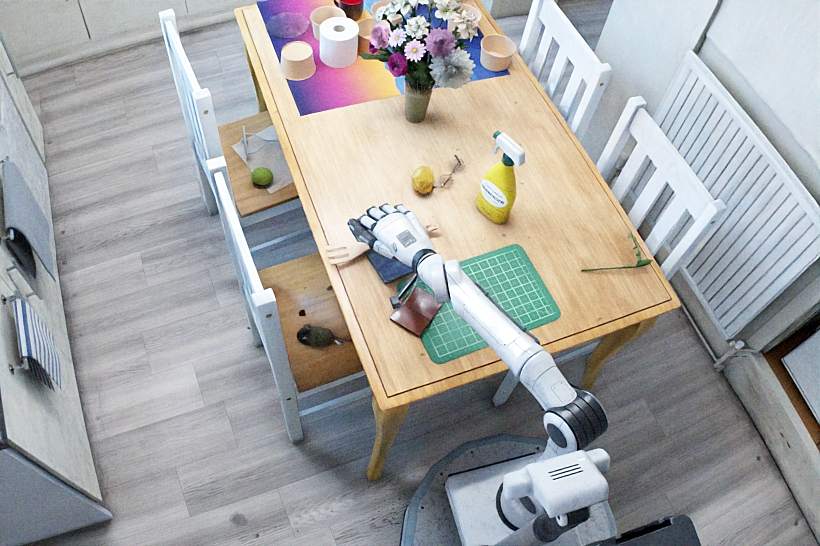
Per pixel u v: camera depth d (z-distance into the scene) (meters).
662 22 2.183
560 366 2.418
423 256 1.486
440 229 1.759
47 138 2.734
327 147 1.866
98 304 2.355
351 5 2.091
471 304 1.376
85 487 1.736
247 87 2.984
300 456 2.157
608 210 1.853
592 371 2.144
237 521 2.023
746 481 2.244
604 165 1.958
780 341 2.224
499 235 1.769
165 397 2.207
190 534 1.983
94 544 1.922
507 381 2.135
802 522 2.173
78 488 1.694
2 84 2.040
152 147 2.755
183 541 1.969
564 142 1.970
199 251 2.515
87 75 2.952
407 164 1.862
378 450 1.972
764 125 1.943
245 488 2.081
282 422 2.210
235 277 2.473
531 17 2.060
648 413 2.353
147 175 2.676
